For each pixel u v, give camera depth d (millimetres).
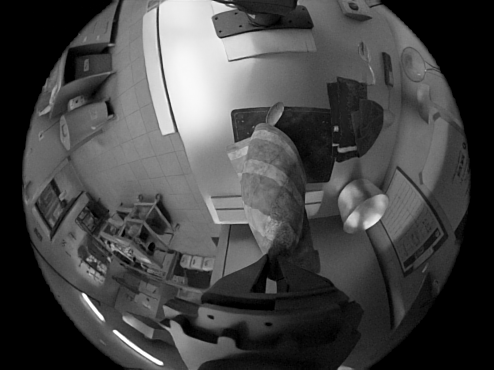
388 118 194
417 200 182
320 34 149
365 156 311
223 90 255
